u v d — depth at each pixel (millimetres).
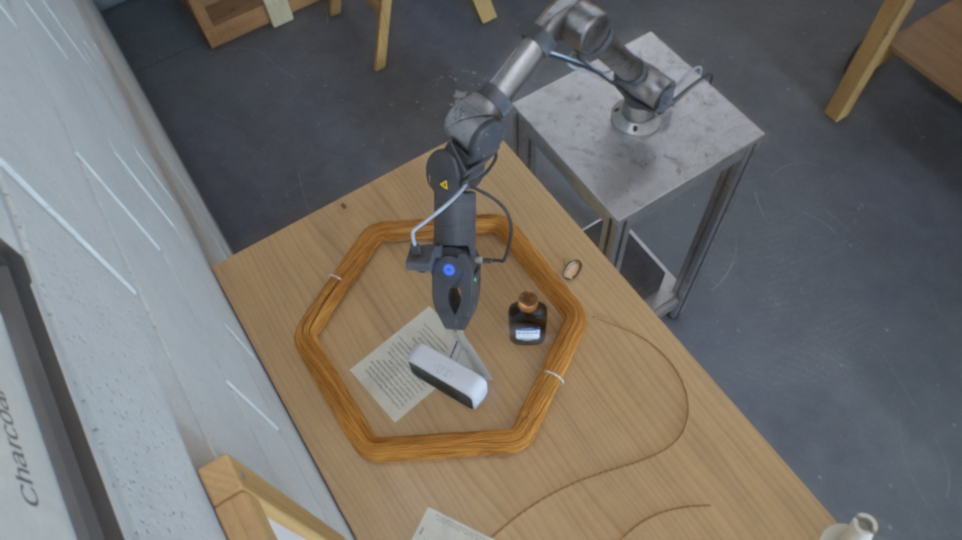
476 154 1004
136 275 634
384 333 1220
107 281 524
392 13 2849
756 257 2233
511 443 1082
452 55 2719
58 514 233
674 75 1491
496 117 1007
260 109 2614
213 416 610
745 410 1989
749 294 2169
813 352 2068
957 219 2279
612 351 1190
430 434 1100
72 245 488
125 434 376
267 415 922
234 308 1254
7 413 238
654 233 2290
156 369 515
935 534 1808
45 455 247
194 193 2099
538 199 1349
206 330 844
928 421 1955
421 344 1124
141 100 2183
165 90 2679
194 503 420
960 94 2167
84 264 490
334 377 1146
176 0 2935
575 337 1169
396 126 2550
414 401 1157
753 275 2202
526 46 981
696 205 2339
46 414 257
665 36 2734
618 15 2800
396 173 1391
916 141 2442
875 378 2022
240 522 444
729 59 2663
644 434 1118
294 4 2846
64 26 1233
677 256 2244
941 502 1847
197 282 1009
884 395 1997
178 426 484
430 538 1050
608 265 1273
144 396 448
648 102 1324
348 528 1063
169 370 551
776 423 1967
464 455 1089
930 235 2253
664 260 2239
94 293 473
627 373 1170
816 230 2276
